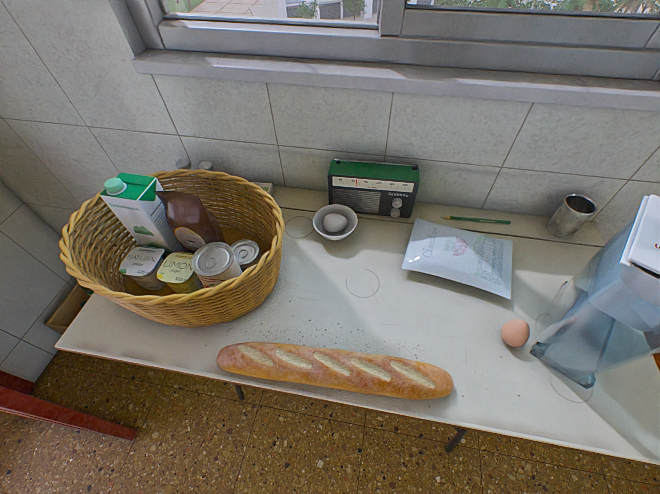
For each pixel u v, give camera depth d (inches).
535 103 22.55
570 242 28.20
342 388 20.17
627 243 16.22
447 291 25.28
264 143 29.47
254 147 30.03
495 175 27.71
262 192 23.85
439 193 30.35
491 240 26.46
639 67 21.16
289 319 23.99
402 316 24.02
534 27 20.63
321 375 19.87
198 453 43.72
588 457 42.85
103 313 24.51
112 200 21.43
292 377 20.20
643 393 20.51
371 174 27.05
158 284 24.85
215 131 29.40
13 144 35.77
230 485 41.51
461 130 25.08
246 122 28.05
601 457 42.83
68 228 22.22
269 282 23.12
